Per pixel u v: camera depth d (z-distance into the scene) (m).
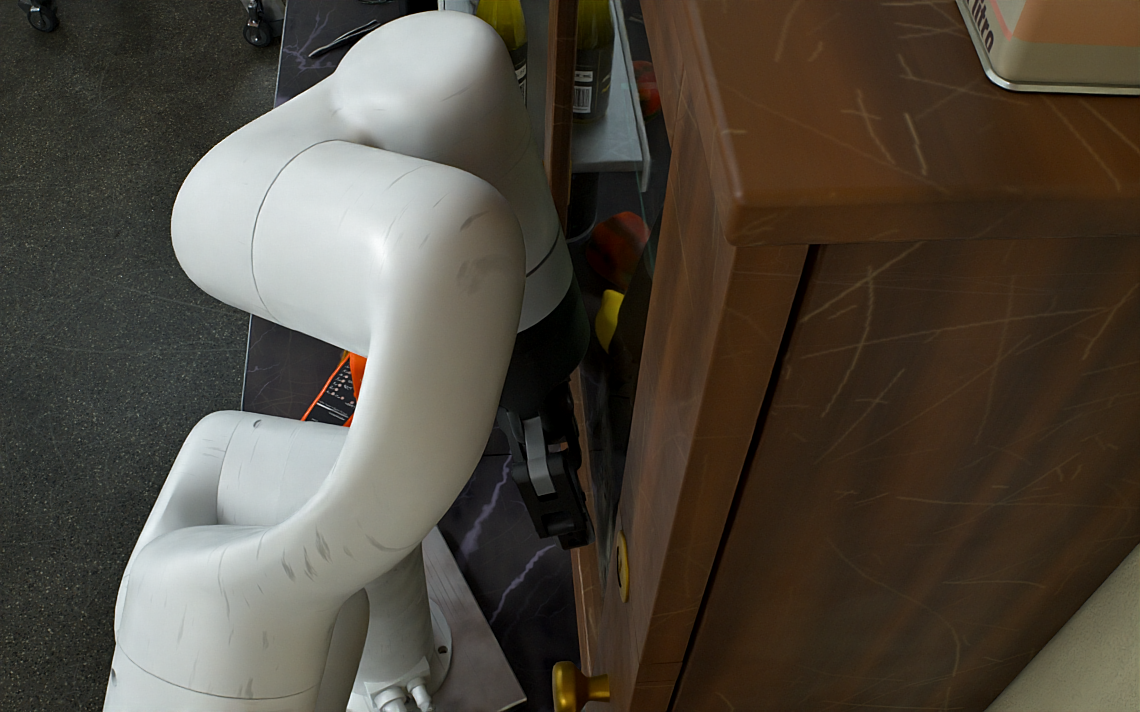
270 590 0.413
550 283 0.517
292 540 0.398
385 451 0.386
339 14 1.581
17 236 2.542
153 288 2.456
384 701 0.948
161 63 2.905
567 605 1.062
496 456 1.157
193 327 2.394
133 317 2.408
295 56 1.525
